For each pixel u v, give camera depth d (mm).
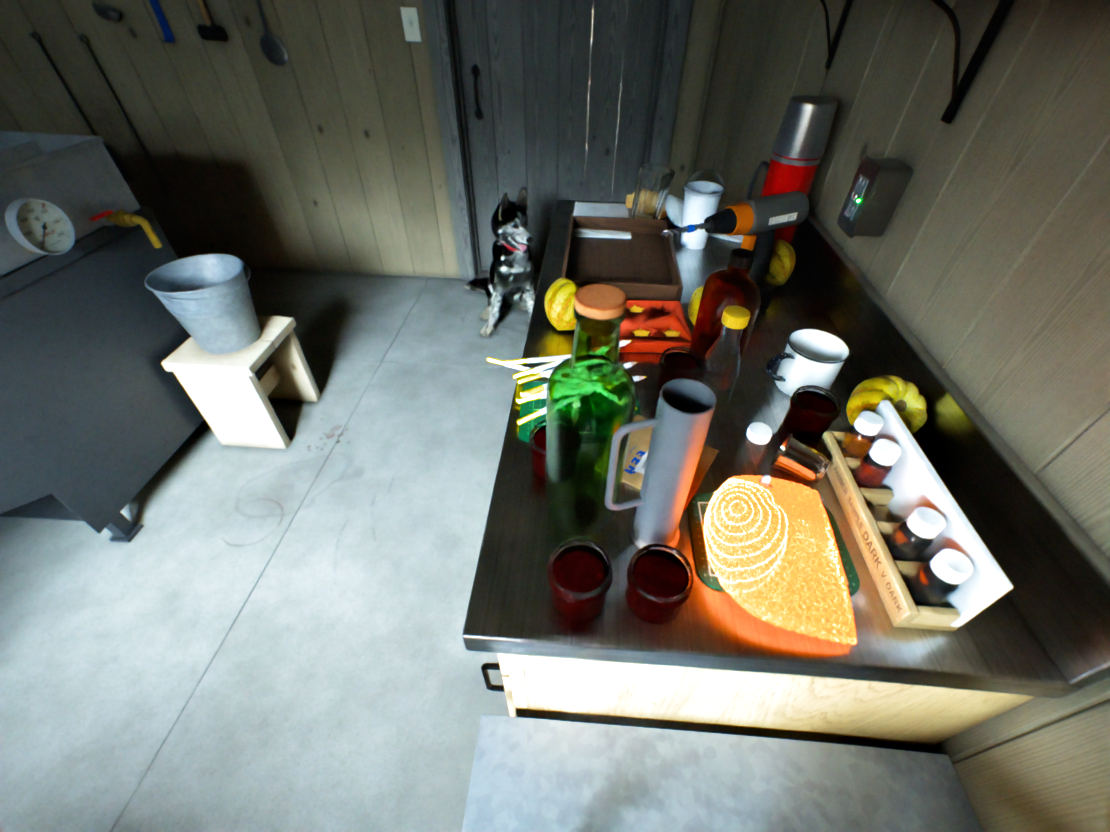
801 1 1233
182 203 2719
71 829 1057
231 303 1566
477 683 1276
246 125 2426
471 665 1309
